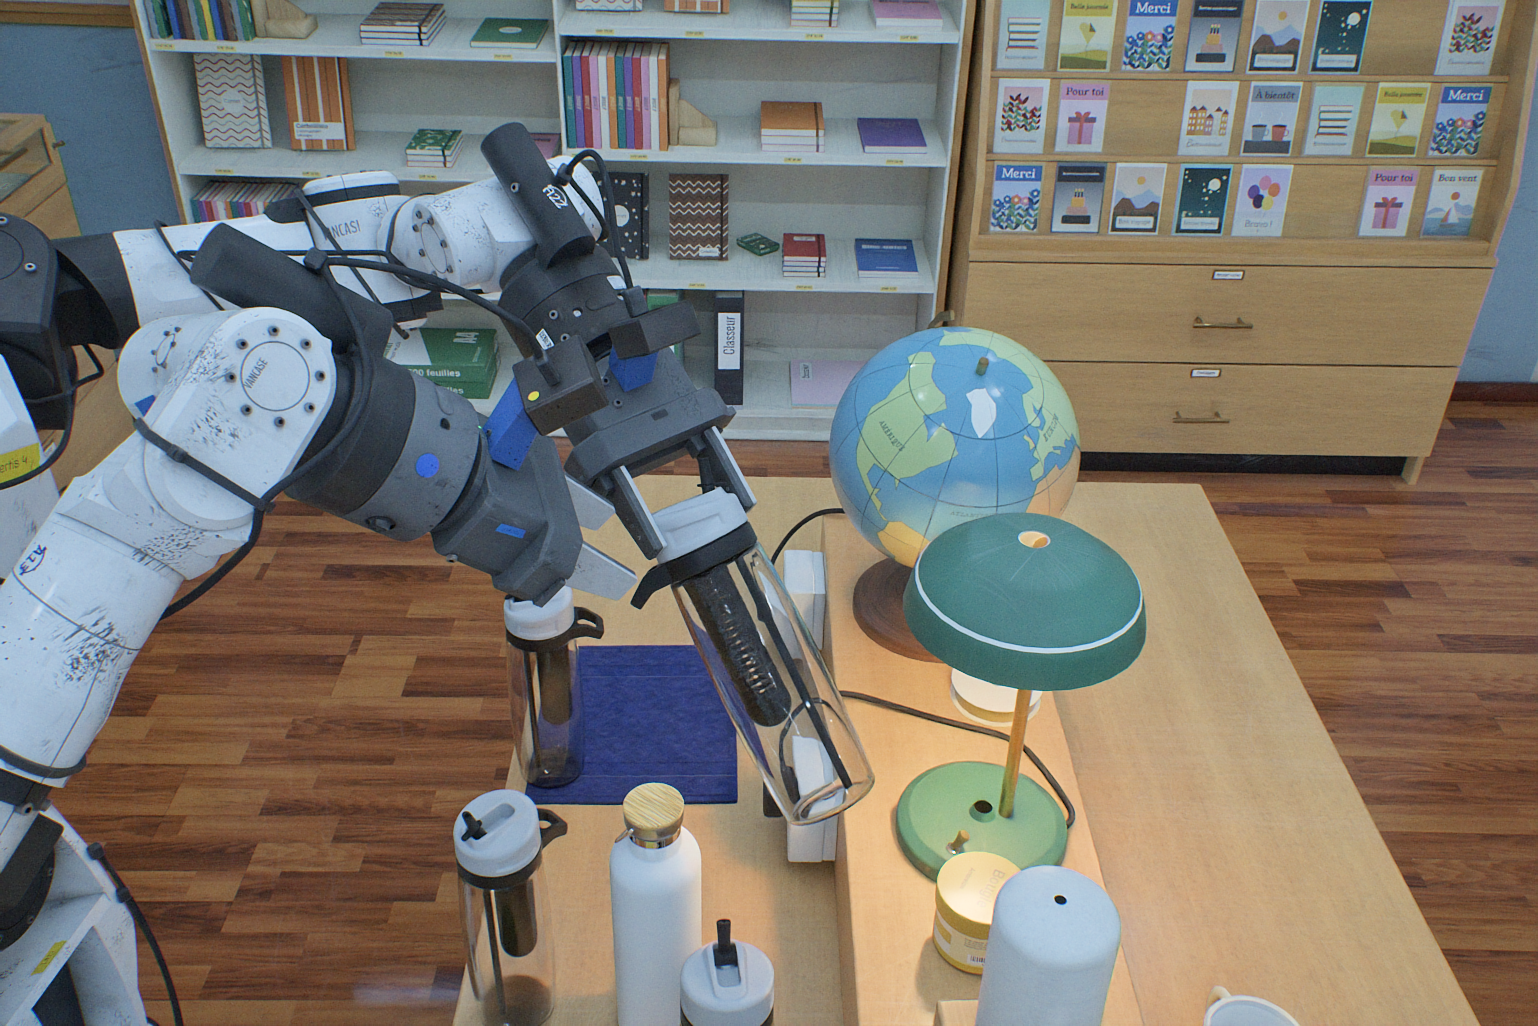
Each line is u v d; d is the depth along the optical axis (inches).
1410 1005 48.18
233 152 128.52
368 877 92.18
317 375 25.65
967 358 50.09
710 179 132.70
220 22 119.02
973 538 41.22
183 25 119.11
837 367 145.90
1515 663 113.98
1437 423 132.34
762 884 51.91
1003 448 48.99
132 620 24.82
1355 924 51.06
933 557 41.70
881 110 133.78
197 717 105.04
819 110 129.08
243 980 85.25
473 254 35.86
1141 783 56.89
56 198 112.70
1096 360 128.44
